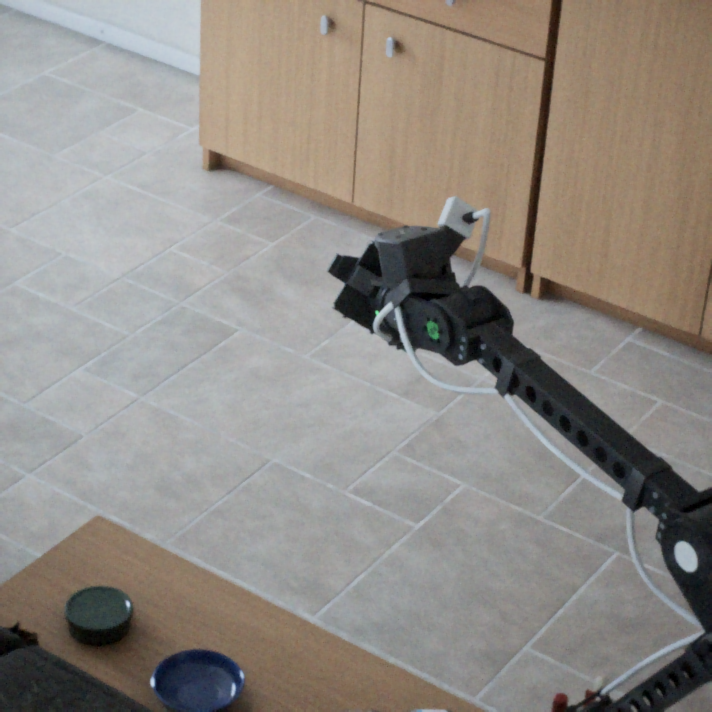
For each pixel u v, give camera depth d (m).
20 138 4.911
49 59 5.296
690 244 4.075
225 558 3.592
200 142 4.764
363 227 4.624
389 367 4.139
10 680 1.978
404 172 4.435
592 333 4.288
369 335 4.238
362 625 3.458
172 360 4.121
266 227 4.603
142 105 5.096
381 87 4.370
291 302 4.334
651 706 1.985
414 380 4.103
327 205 4.699
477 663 3.391
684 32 3.873
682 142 3.982
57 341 4.160
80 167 4.803
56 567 2.580
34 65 5.261
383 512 3.729
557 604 3.531
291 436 3.917
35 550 3.585
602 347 4.244
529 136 4.195
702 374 4.175
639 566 1.951
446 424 3.977
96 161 4.831
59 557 2.597
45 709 1.947
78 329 4.202
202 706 2.365
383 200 4.506
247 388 4.049
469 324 2.069
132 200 4.678
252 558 3.596
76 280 4.366
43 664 2.012
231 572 3.560
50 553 2.603
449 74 4.247
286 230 4.595
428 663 3.385
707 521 1.814
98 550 2.613
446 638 3.441
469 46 4.186
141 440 3.882
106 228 4.563
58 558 2.595
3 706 1.956
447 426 3.972
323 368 4.124
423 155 4.383
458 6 4.158
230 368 4.107
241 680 2.371
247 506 3.723
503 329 2.063
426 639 3.436
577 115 4.101
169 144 4.924
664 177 4.043
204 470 3.810
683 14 3.858
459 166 4.338
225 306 4.307
